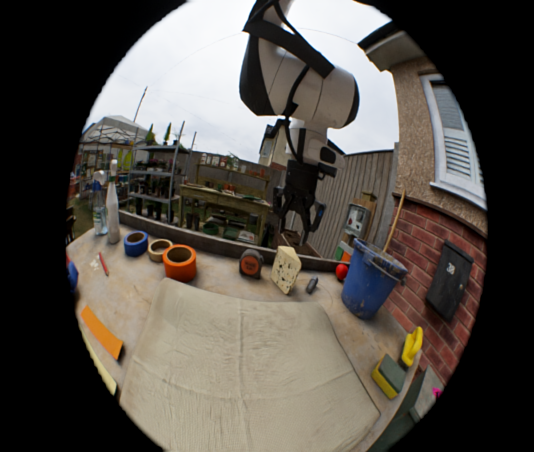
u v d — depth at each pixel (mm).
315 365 163
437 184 259
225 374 119
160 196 1517
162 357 83
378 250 402
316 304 315
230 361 142
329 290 424
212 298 232
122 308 81
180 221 1583
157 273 219
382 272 250
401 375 73
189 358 113
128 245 179
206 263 353
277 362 165
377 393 80
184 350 119
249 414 75
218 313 205
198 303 198
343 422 53
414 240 497
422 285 373
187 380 81
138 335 79
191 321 164
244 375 129
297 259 331
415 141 391
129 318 84
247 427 55
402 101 369
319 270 546
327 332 238
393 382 70
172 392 51
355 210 855
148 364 56
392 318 296
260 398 102
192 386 78
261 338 200
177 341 123
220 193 1616
